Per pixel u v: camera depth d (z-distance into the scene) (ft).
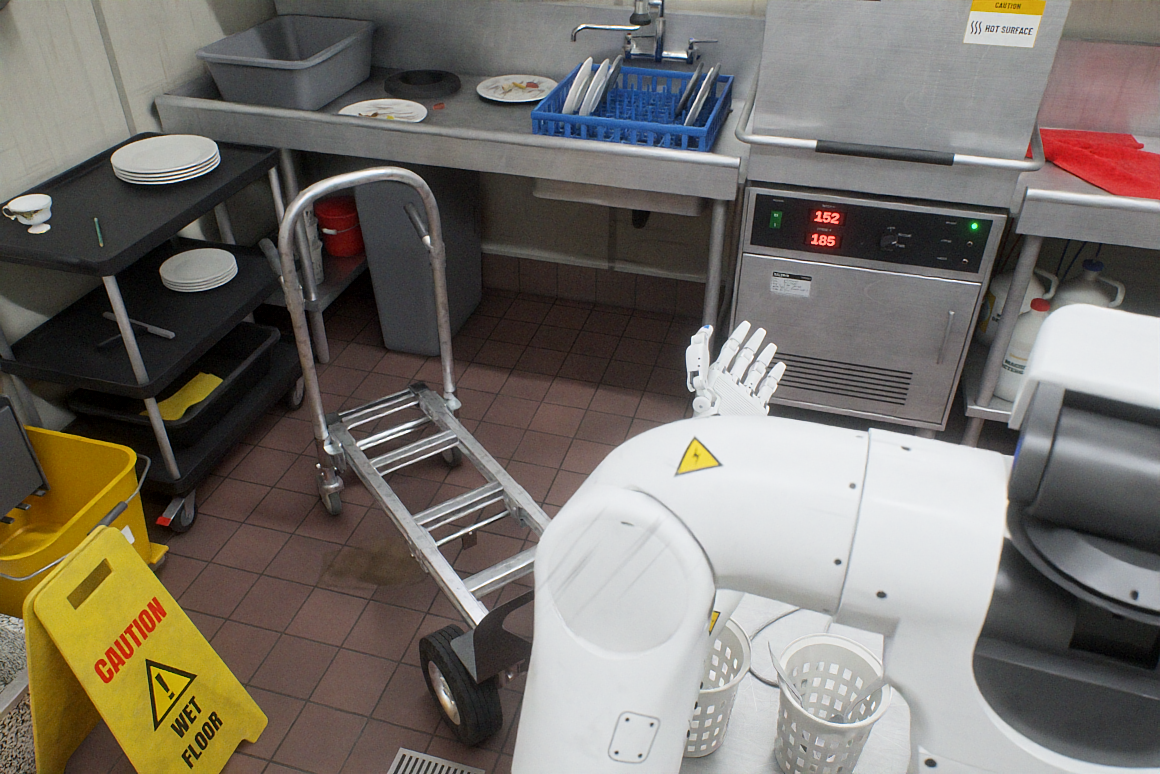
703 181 7.875
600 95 8.797
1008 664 1.421
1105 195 7.079
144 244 7.026
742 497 1.457
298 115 8.627
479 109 9.427
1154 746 1.404
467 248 10.996
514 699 6.943
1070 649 1.425
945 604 1.375
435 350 10.751
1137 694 1.373
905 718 3.434
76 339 8.022
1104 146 8.297
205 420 8.479
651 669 1.533
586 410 9.941
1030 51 6.763
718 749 3.325
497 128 8.968
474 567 8.048
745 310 8.619
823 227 7.947
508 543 8.290
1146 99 8.661
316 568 8.033
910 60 7.021
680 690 1.573
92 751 6.581
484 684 6.228
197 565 8.059
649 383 10.364
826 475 1.442
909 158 7.189
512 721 6.788
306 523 8.494
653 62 9.744
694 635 1.520
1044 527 1.417
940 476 1.410
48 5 7.748
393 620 7.562
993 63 6.875
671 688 1.544
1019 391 1.537
